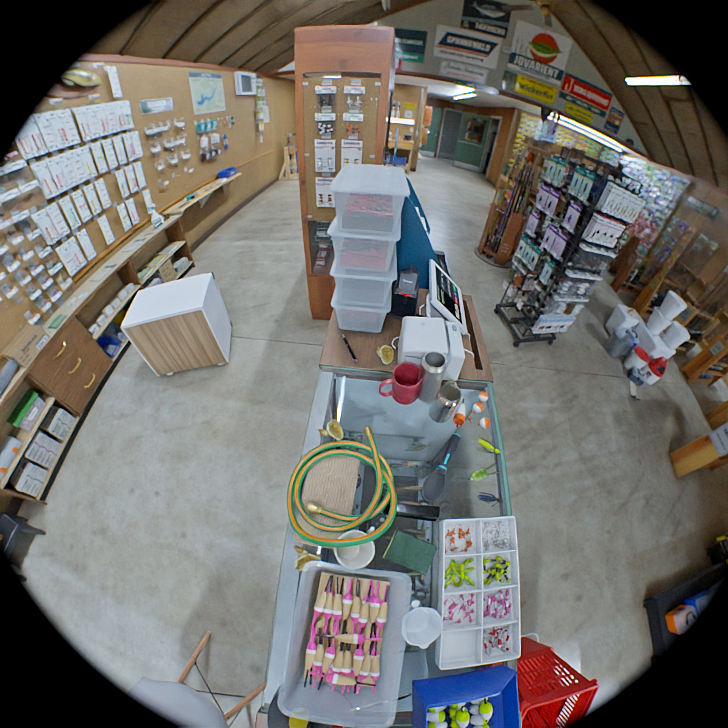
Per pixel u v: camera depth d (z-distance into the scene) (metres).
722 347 1.670
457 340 0.781
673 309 1.794
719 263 2.345
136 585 0.861
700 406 1.914
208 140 2.603
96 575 0.816
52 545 0.819
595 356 2.290
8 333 0.880
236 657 0.751
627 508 1.293
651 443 1.632
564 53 2.425
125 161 1.498
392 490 0.578
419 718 0.235
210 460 1.446
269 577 1.068
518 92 3.232
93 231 1.459
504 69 2.958
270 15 1.584
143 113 1.481
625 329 2.393
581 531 1.237
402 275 0.914
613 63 2.062
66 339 1.217
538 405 1.875
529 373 2.079
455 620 0.408
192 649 0.725
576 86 2.815
